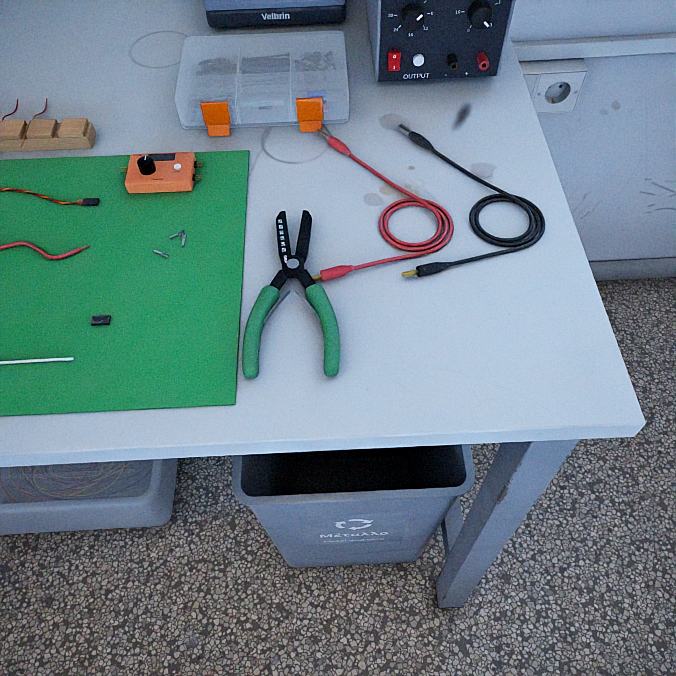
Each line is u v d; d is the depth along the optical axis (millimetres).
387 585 1090
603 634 1041
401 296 503
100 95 663
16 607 1086
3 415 449
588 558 1109
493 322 487
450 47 624
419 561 1112
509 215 551
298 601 1079
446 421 440
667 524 1140
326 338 467
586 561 1106
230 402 450
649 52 971
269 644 1043
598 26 949
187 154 584
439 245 529
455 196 566
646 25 952
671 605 1064
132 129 630
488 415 442
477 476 1198
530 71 963
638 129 1110
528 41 960
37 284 516
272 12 709
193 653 1038
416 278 514
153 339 483
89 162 600
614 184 1216
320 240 540
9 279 520
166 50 708
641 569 1097
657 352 1346
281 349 477
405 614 1064
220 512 1170
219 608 1076
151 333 486
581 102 1058
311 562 1074
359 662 1025
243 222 551
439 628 1051
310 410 447
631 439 1234
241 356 474
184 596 1088
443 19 600
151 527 1157
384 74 645
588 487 1181
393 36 612
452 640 1040
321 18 716
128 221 555
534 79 970
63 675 1026
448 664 1021
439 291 505
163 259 529
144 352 476
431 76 649
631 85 1036
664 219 1303
